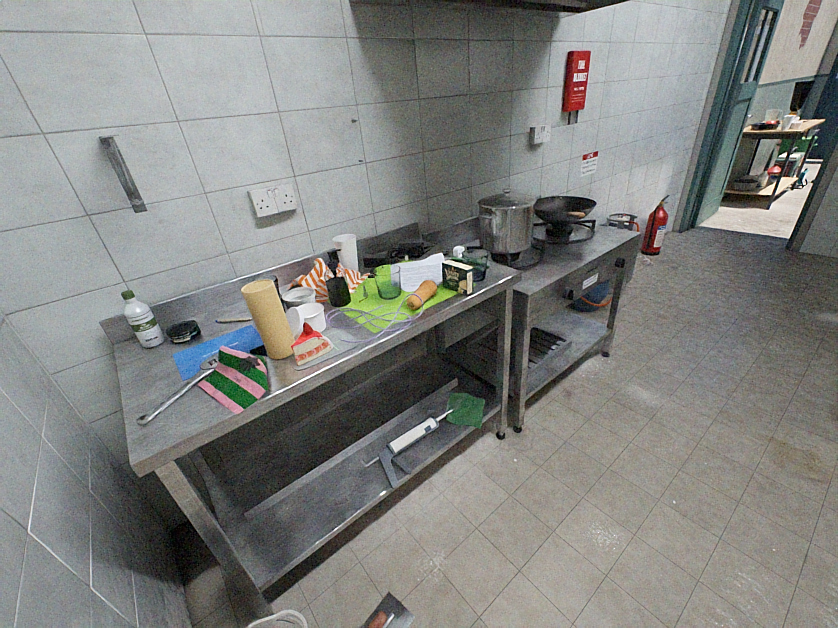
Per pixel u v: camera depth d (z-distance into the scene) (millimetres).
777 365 2019
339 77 1311
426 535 1392
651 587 1185
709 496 1424
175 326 1114
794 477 1460
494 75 1748
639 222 3400
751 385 1908
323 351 959
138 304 1029
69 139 948
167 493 1436
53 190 961
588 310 2669
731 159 4040
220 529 928
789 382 1902
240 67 1121
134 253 1113
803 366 1994
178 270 1201
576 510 1423
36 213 956
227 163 1186
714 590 1163
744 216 4145
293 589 1272
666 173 3406
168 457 747
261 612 1112
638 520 1370
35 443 818
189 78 1055
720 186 4126
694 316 2504
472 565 1288
